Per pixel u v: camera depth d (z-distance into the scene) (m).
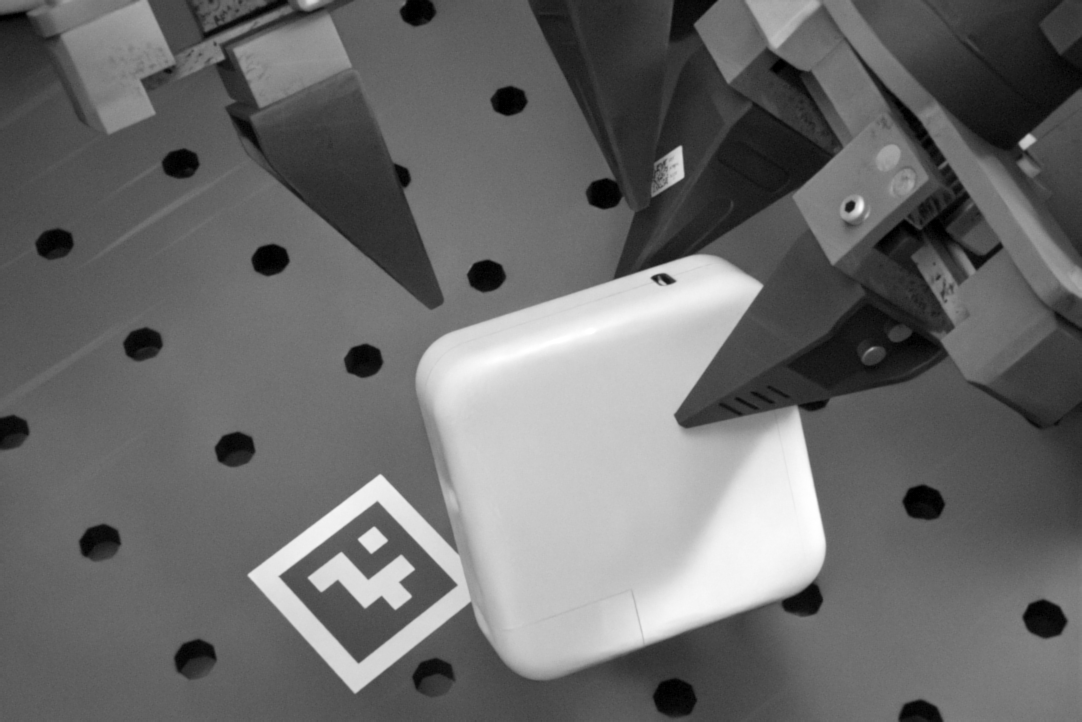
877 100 0.511
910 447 0.740
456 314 0.768
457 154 0.800
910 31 0.499
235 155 0.802
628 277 0.565
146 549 0.728
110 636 0.714
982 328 0.480
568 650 0.563
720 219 0.571
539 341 0.541
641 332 0.544
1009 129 0.510
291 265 0.779
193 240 0.785
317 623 0.714
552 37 0.563
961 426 0.744
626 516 0.557
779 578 0.574
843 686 0.701
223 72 0.550
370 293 0.773
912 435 0.743
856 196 0.496
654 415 0.551
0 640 0.714
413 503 0.734
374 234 0.540
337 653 0.709
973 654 0.705
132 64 0.514
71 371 0.761
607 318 0.545
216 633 0.714
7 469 0.743
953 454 0.739
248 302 0.772
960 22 0.495
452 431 0.540
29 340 0.767
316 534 0.729
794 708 0.698
